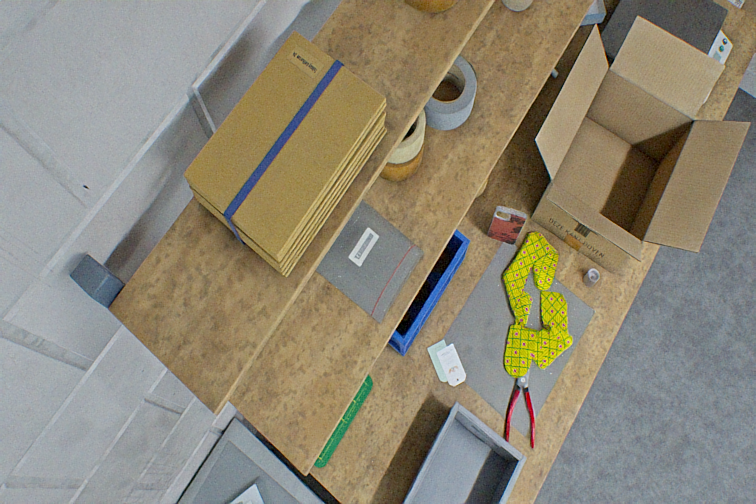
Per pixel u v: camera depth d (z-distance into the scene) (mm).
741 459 2260
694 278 2483
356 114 659
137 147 677
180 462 1334
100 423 914
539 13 1169
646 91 1489
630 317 2437
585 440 2292
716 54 1713
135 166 682
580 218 1300
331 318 987
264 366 965
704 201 1324
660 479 2244
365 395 1467
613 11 1810
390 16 784
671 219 1348
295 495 1439
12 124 516
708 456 2266
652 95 1486
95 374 831
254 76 810
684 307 2446
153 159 705
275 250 611
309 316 989
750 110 2723
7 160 524
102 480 1021
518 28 1159
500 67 1132
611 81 1536
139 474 1155
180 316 664
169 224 806
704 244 2528
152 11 587
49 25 494
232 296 670
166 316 664
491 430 1323
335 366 963
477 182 1059
